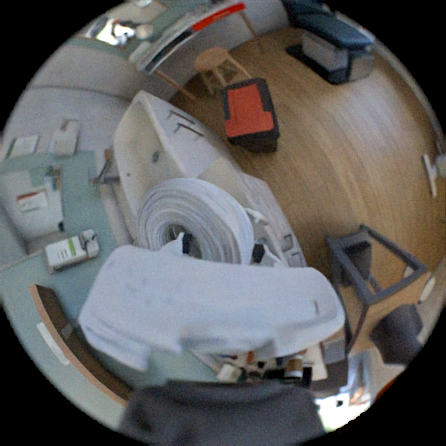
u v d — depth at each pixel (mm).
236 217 136
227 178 266
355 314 785
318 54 350
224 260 141
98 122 545
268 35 498
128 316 51
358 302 772
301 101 726
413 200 358
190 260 104
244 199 260
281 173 964
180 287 80
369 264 552
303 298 82
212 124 1106
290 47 489
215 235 136
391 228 561
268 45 582
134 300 64
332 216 846
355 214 747
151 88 938
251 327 53
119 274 74
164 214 151
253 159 1033
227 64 849
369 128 500
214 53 503
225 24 362
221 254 139
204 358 455
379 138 471
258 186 558
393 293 159
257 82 463
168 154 345
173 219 148
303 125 789
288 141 879
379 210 620
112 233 479
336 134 683
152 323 53
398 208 494
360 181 677
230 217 130
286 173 947
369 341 183
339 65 334
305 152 843
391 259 567
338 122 641
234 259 136
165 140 341
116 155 506
